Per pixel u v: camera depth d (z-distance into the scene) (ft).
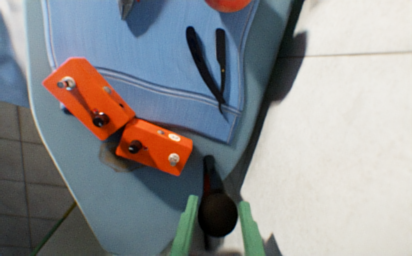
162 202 1.269
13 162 3.947
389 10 0.516
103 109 0.910
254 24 0.953
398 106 0.452
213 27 0.935
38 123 1.030
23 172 4.039
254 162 1.200
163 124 1.077
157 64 0.973
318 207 0.633
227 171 1.230
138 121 1.017
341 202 0.553
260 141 1.170
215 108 1.072
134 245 1.375
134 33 0.917
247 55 1.000
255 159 1.194
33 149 3.889
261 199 1.024
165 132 1.050
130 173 1.176
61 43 0.902
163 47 0.948
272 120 1.065
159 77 0.995
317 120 0.712
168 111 1.055
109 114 0.920
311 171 0.695
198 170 1.209
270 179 0.970
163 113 1.056
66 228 1.761
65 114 1.024
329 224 0.579
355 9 0.632
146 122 1.053
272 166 0.974
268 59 1.016
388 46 0.501
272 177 0.954
